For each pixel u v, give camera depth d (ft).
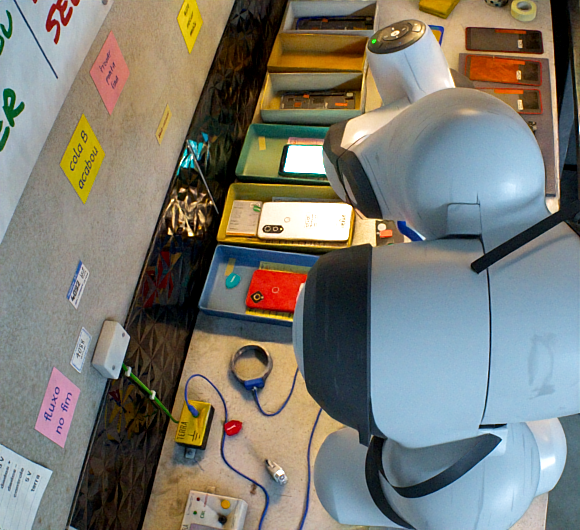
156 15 3.227
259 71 4.786
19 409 2.435
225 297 4.044
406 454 1.448
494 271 1.264
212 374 3.835
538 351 1.214
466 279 1.261
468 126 1.383
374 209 1.961
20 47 2.217
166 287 3.598
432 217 1.431
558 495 5.750
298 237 4.128
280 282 4.000
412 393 1.276
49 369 2.623
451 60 4.689
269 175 4.423
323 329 1.289
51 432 2.651
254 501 3.449
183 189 3.710
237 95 4.391
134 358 3.300
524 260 1.276
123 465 3.247
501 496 1.366
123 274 3.177
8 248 2.316
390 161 1.598
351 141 2.409
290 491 3.447
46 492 2.629
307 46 4.882
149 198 3.372
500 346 1.220
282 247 4.081
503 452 1.378
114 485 3.170
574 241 1.309
